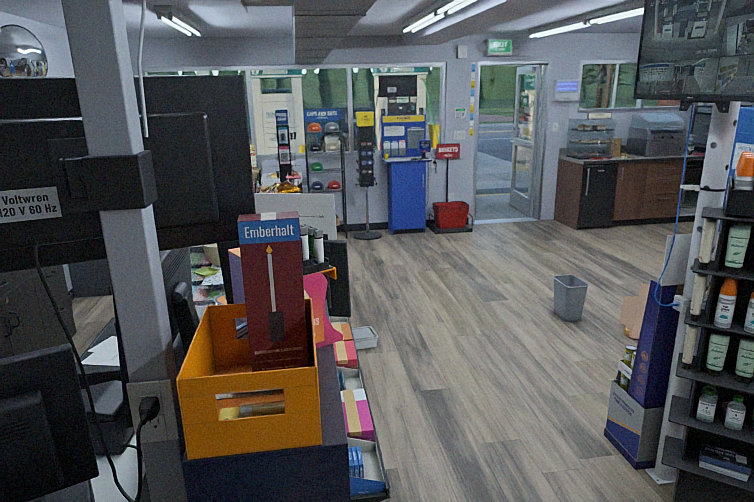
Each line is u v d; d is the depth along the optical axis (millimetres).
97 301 4817
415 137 6760
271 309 878
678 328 2295
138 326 839
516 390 3249
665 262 2260
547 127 7001
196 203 947
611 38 6784
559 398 3155
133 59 6056
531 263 5571
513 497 2403
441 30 4865
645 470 2546
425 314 4374
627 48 6852
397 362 3616
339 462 752
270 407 766
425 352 3744
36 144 817
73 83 840
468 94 6725
